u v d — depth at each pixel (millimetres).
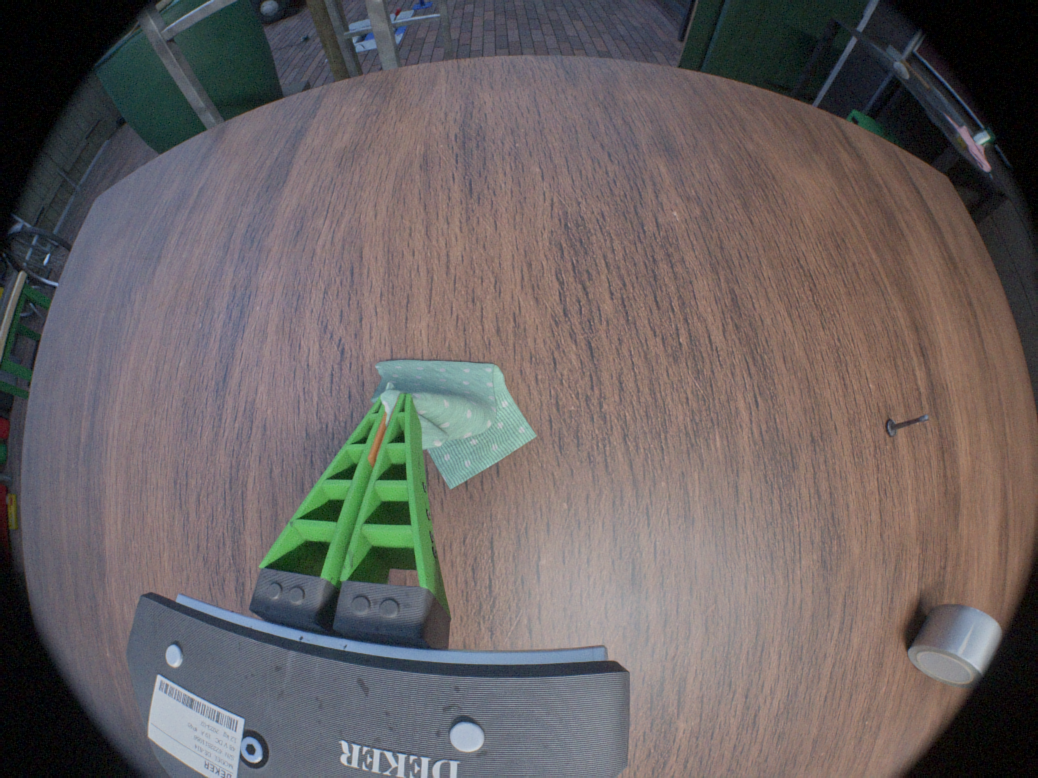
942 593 218
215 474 258
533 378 280
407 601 74
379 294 297
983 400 277
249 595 234
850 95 1113
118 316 300
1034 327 464
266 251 312
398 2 1884
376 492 103
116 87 383
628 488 260
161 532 242
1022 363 297
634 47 1615
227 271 308
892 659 206
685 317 293
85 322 301
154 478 254
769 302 299
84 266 330
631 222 316
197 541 243
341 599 74
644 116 360
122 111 475
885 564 236
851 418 272
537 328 289
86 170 1662
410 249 308
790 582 239
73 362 286
